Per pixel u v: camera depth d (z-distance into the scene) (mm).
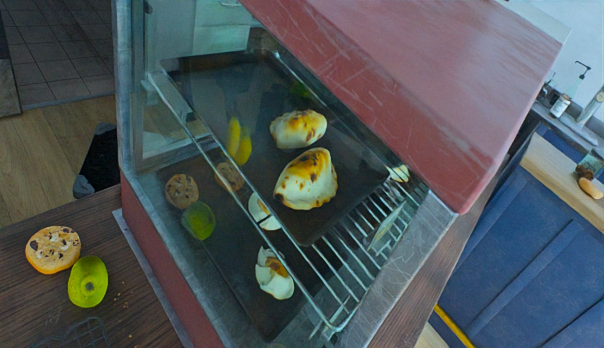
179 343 587
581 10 2671
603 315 1433
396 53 240
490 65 334
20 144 1800
